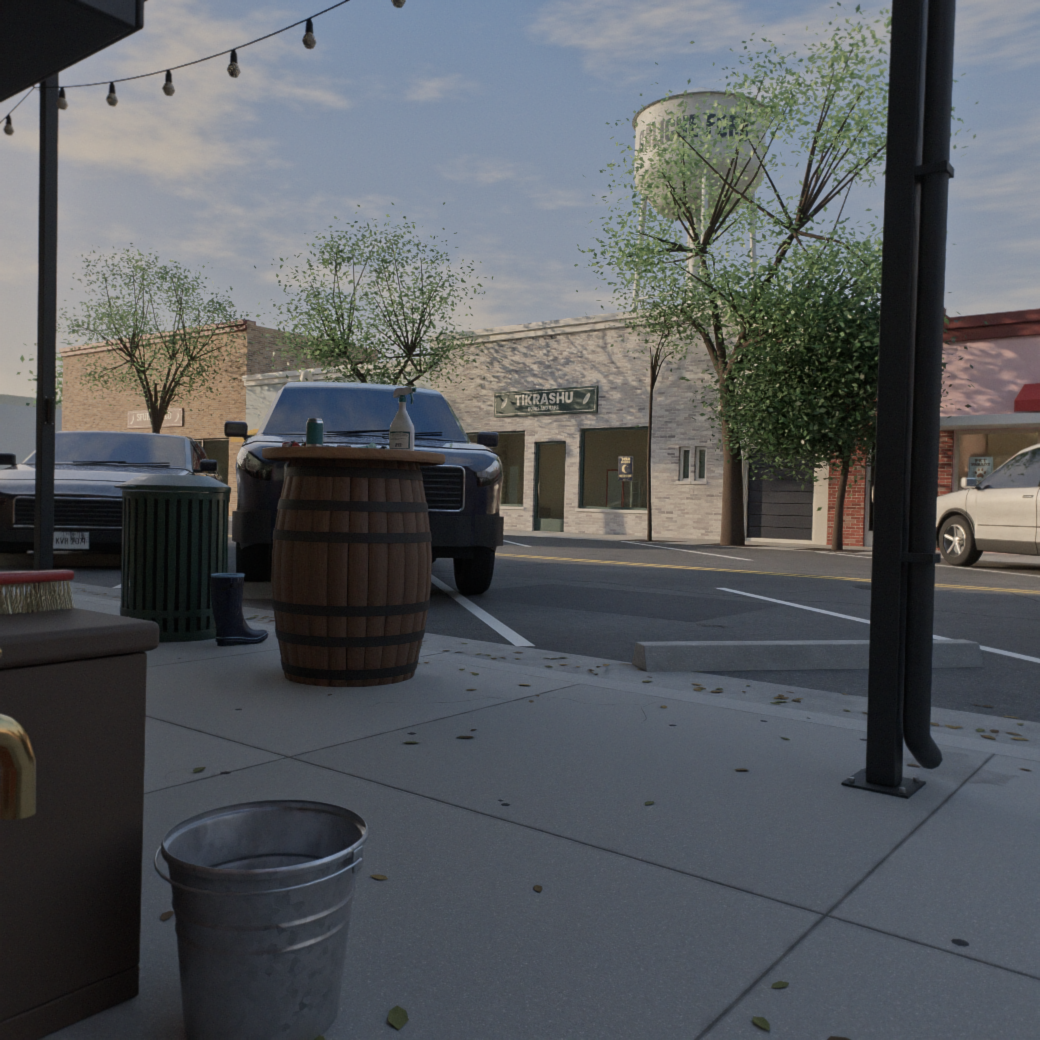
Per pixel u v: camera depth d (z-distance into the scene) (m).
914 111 2.409
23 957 1.226
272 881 1.183
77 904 1.280
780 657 4.229
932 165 2.381
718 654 4.170
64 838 1.263
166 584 4.595
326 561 3.511
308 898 1.212
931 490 2.395
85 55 0.624
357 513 3.532
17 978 1.221
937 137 2.380
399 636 3.633
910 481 2.439
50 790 1.246
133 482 4.582
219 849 1.391
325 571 3.512
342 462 3.559
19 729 0.650
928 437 2.393
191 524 4.589
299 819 1.438
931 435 2.392
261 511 6.020
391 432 3.786
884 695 2.450
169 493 4.535
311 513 3.545
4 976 1.208
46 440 5.293
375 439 6.690
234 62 4.099
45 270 5.263
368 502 3.548
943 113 2.378
